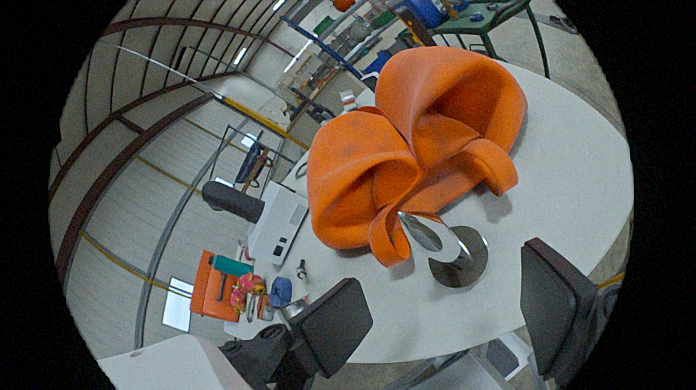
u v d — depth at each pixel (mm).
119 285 1140
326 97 1715
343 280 75
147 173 2790
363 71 1648
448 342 112
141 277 1685
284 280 377
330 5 7654
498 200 136
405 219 72
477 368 107
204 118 5451
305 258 383
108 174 1520
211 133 5287
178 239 2930
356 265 260
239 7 3748
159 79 3224
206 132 5235
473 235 132
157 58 2285
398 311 174
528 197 107
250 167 2597
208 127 5425
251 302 553
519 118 104
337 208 264
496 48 901
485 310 103
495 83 107
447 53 122
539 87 95
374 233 184
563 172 73
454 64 113
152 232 2424
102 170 1405
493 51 345
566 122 64
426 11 504
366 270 241
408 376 390
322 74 6073
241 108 1807
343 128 339
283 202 423
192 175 4054
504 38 782
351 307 65
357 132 320
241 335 524
